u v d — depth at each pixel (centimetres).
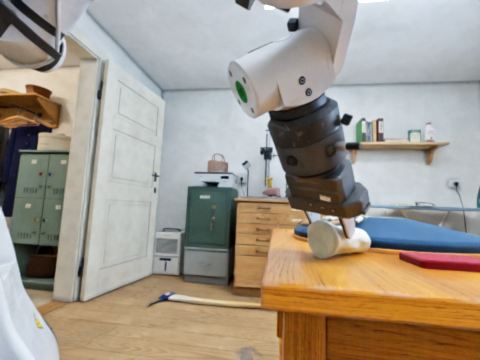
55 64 41.1
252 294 214.8
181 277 262.7
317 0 19.8
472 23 190.0
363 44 218.2
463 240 44.5
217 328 155.5
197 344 136.5
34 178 217.4
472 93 269.5
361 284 24.6
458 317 21.6
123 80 223.6
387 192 269.8
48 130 254.3
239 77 25.4
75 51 197.1
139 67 267.9
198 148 305.0
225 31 208.6
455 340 26.6
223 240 242.5
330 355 28.1
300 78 25.5
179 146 308.7
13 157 256.2
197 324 159.6
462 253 42.7
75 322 155.4
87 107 202.4
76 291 189.0
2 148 258.5
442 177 264.1
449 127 268.8
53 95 271.3
